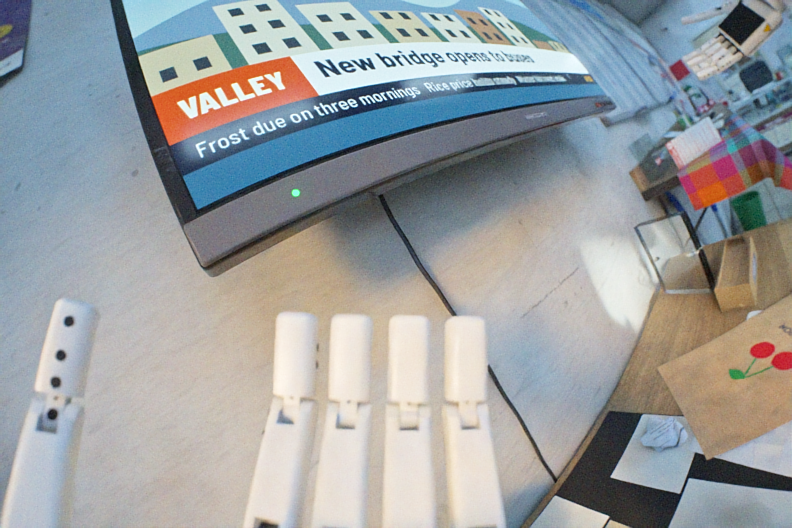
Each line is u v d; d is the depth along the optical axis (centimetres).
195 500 19.6
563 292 42.8
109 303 20.6
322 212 17.7
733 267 35.1
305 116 18.2
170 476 19.4
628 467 26.9
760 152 36.3
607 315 46.5
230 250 14.4
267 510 6.4
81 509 14.4
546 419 36.1
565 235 46.4
